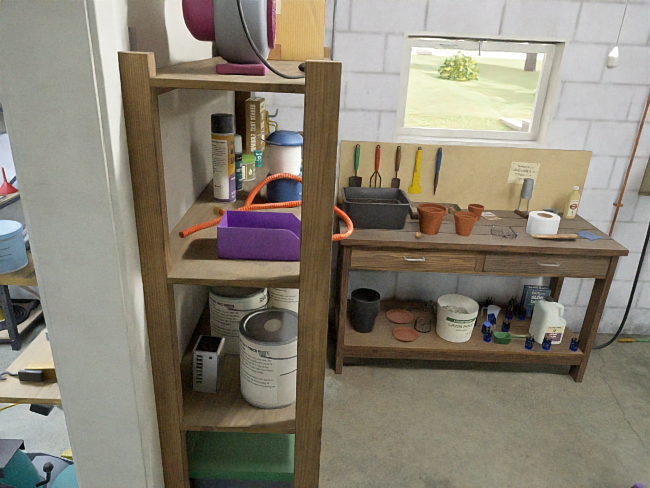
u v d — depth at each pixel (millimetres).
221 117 1362
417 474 2209
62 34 756
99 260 903
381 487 2137
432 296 3271
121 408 1035
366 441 2378
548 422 2551
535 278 3219
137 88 863
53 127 810
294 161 1404
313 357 1081
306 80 858
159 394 1120
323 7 1569
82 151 826
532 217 2618
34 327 3151
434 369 2923
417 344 2806
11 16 746
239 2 894
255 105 1982
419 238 2535
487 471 2241
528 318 3127
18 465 1613
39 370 1214
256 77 958
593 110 2807
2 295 2778
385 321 3021
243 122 2148
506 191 2971
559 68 2724
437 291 3257
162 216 958
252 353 1171
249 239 1084
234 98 2106
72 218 872
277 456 1359
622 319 3338
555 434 2474
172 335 1062
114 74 825
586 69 2722
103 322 954
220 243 1088
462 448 2362
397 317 3061
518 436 2450
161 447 1181
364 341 2811
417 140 2873
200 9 953
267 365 1170
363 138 2869
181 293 1370
